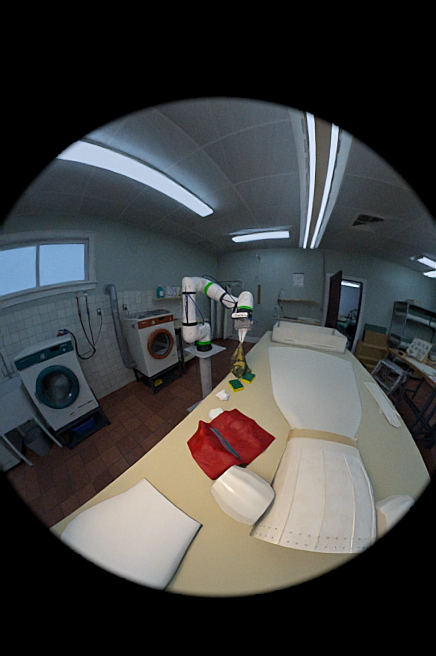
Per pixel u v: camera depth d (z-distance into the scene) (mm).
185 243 2500
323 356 1016
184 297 920
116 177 467
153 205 1103
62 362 742
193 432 439
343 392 557
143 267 1868
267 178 714
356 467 167
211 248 3063
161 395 1799
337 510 89
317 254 2332
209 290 993
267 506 154
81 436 865
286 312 3238
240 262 3396
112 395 1665
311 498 139
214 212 1461
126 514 120
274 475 270
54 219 461
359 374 693
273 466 300
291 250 2621
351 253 1859
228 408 561
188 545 97
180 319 2685
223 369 2539
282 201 1052
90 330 1357
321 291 2600
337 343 1052
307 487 167
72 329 1129
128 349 1861
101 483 542
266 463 313
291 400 570
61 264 834
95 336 1435
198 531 136
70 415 780
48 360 619
